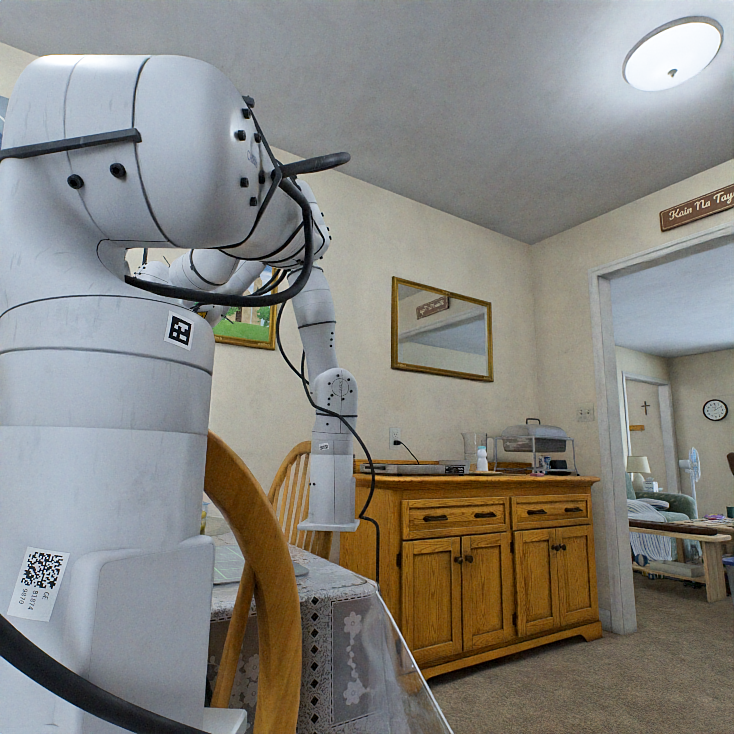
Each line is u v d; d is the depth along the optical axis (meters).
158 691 0.193
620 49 1.832
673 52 1.751
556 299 3.255
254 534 0.361
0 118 1.787
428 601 2.000
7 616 0.173
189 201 0.225
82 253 0.227
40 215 0.212
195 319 0.226
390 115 2.205
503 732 1.664
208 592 0.219
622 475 2.845
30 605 0.173
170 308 0.214
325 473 1.018
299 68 1.950
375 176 2.681
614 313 5.017
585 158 2.488
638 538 4.422
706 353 6.666
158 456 0.202
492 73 1.956
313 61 1.914
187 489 0.215
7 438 0.187
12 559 0.177
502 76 1.970
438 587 2.037
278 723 0.386
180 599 0.206
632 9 1.670
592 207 2.960
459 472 2.261
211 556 0.222
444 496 2.149
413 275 2.831
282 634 0.383
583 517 2.647
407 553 1.976
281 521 1.377
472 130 2.294
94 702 0.162
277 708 0.385
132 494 0.192
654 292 4.388
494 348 3.120
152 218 0.232
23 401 0.188
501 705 1.849
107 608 0.177
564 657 2.320
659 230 2.736
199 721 0.210
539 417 3.260
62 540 0.179
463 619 2.084
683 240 2.608
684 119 2.194
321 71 1.963
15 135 0.209
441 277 2.953
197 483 0.224
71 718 0.165
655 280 4.104
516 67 1.924
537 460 3.190
